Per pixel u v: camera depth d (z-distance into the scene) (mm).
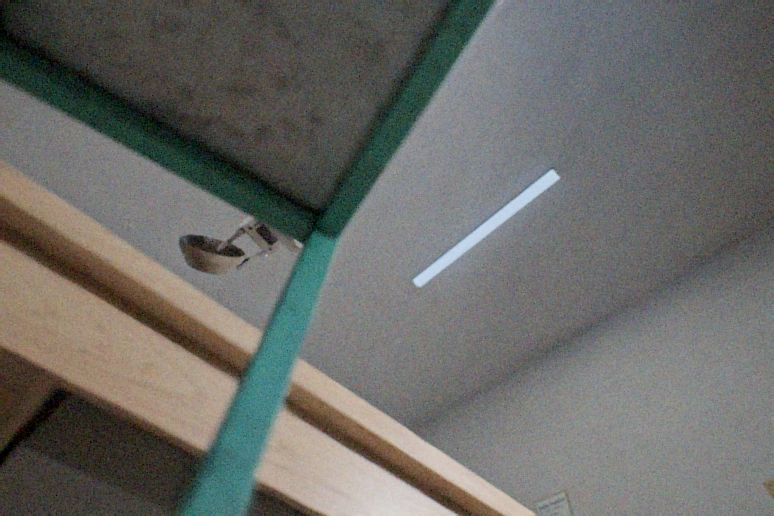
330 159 461
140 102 444
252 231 846
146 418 451
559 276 2995
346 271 3106
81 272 496
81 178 2867
